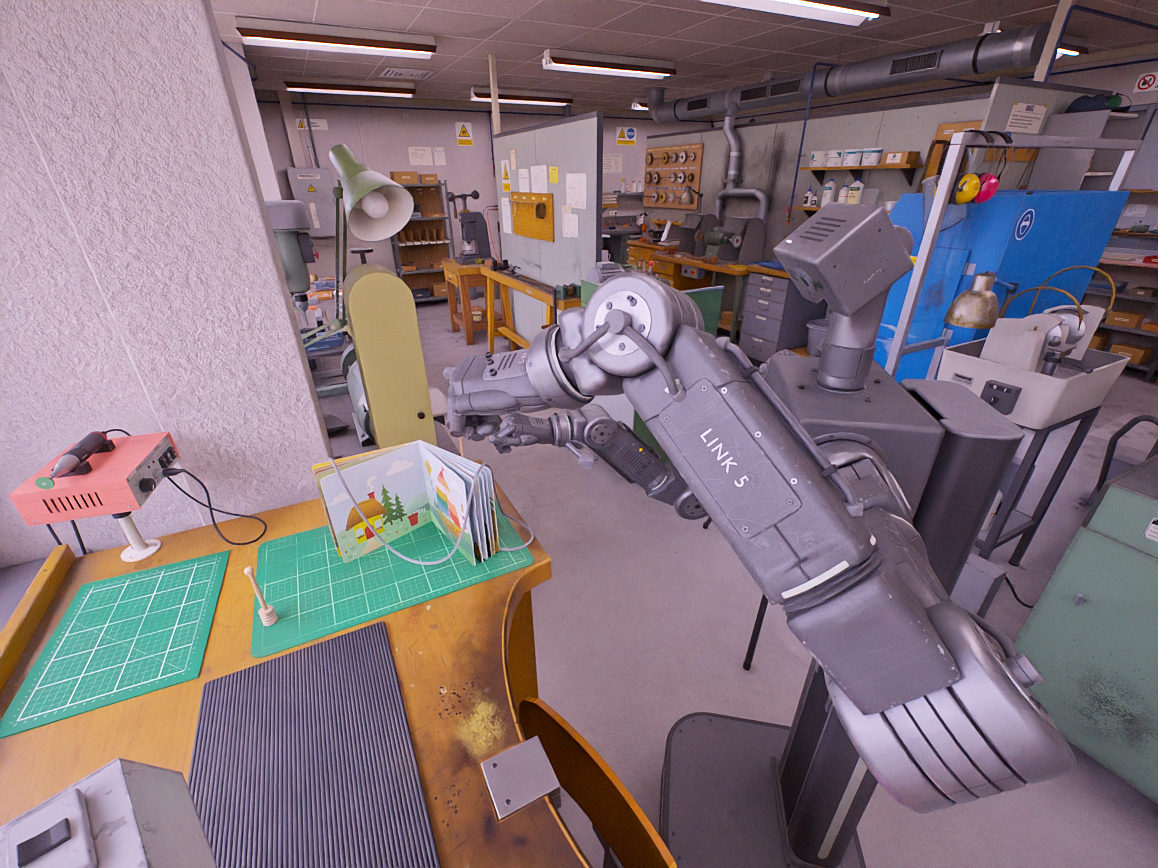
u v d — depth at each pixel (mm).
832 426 617
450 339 5690
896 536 418
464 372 410
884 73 3648
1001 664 265
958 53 3239
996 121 2792
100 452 876
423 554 927
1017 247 2030
